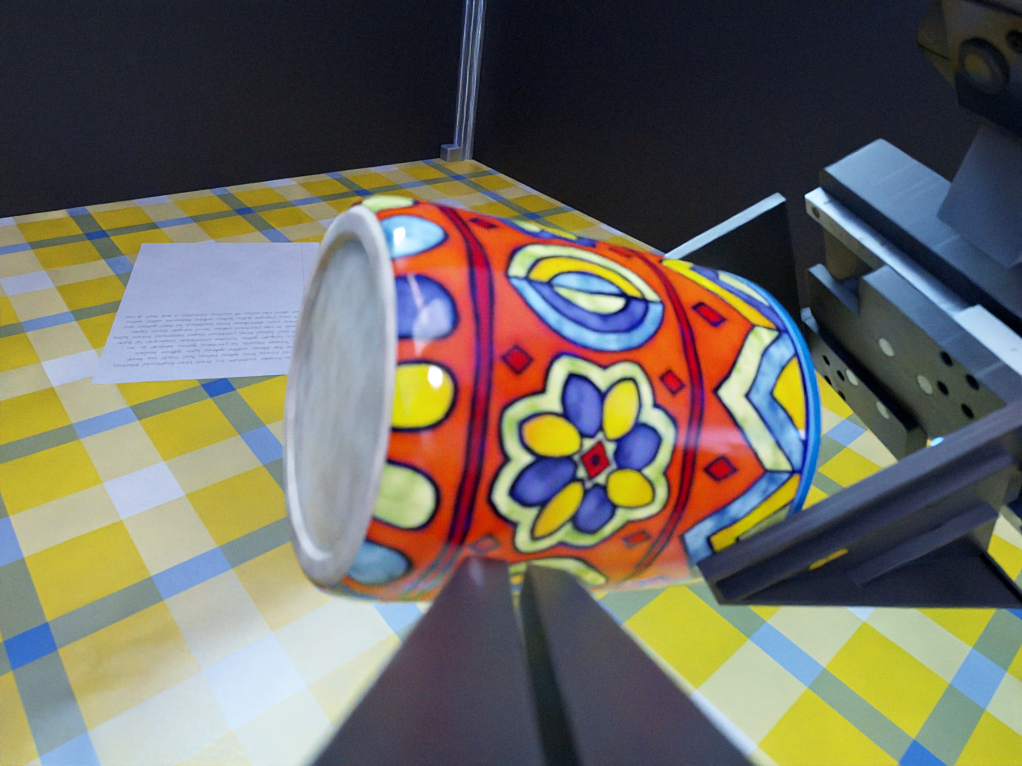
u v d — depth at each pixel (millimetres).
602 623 79
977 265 157
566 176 765
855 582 160
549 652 68
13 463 355
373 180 772
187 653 281
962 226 163
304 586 315
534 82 758
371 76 749
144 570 311
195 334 474
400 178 788
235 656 282
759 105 574
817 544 144
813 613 337
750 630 324
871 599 158
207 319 491
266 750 253
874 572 160
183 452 377
